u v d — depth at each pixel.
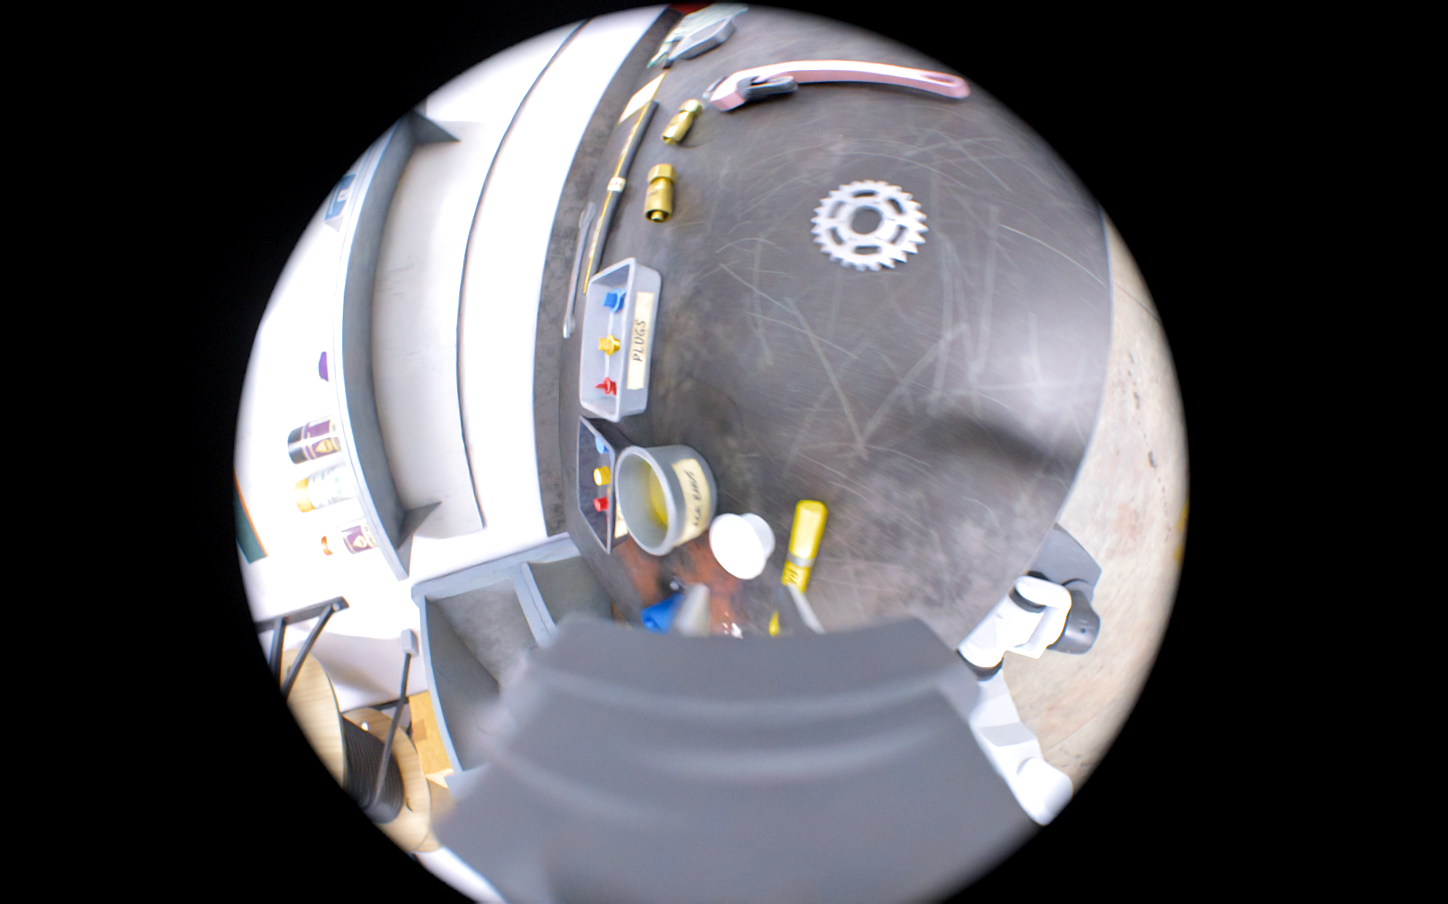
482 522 0.513
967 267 0.073
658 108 0.151
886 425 0.134
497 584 0.573
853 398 0.145
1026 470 0.079
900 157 0.062
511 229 0.282
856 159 0.081
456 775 0.133
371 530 0.215
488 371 0.404
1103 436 0.240
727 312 0.191
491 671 0.634
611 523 0.334
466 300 0.302
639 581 0.407
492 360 0.400
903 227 0.088
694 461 0.230
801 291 0.147
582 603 0.845
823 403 0.159
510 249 0.307
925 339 0.106
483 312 0.340
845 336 0.137
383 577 0.324
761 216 0.145
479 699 0.411
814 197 0.114
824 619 0.188
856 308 0.127
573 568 0.755
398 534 0.290
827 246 0.121
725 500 0.237
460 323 0.316
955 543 0.115
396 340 0.224
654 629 0.059
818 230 0.120
